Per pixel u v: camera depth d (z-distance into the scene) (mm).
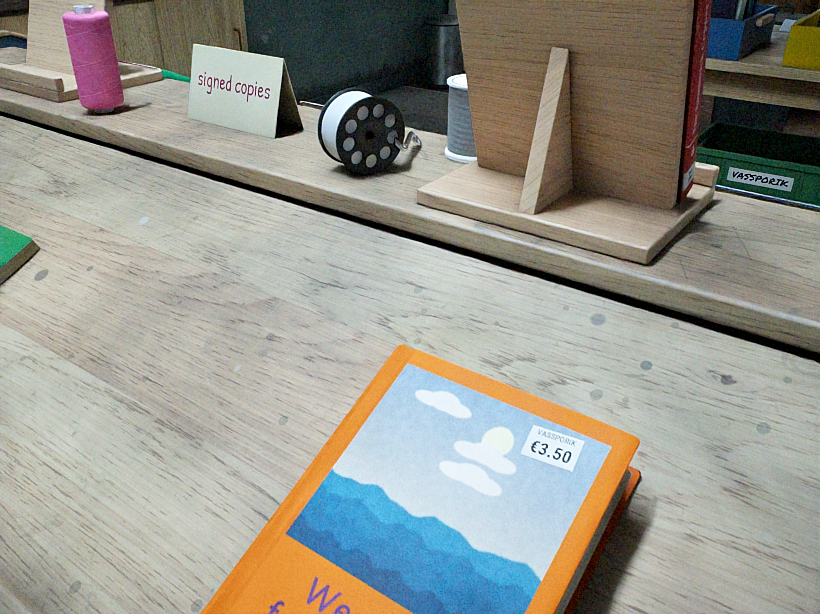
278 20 4087
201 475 432
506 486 342
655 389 396
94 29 696
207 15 3223
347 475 366
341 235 539
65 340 539
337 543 344
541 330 440
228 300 524
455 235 502
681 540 343
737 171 2455
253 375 473
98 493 442
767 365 389
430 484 352
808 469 350
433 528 337
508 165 545
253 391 464
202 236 578
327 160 614
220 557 395
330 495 361
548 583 309
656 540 346
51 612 399
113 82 727
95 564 411
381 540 340
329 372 459
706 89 2283
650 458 372
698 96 447
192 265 558
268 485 417
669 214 481
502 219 489
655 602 329
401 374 398
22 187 693
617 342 421
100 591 400
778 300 405
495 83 501
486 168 560
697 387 391
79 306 560
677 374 399
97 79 716
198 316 521
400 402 387
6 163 730
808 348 391
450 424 371
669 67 422
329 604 326
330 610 325
